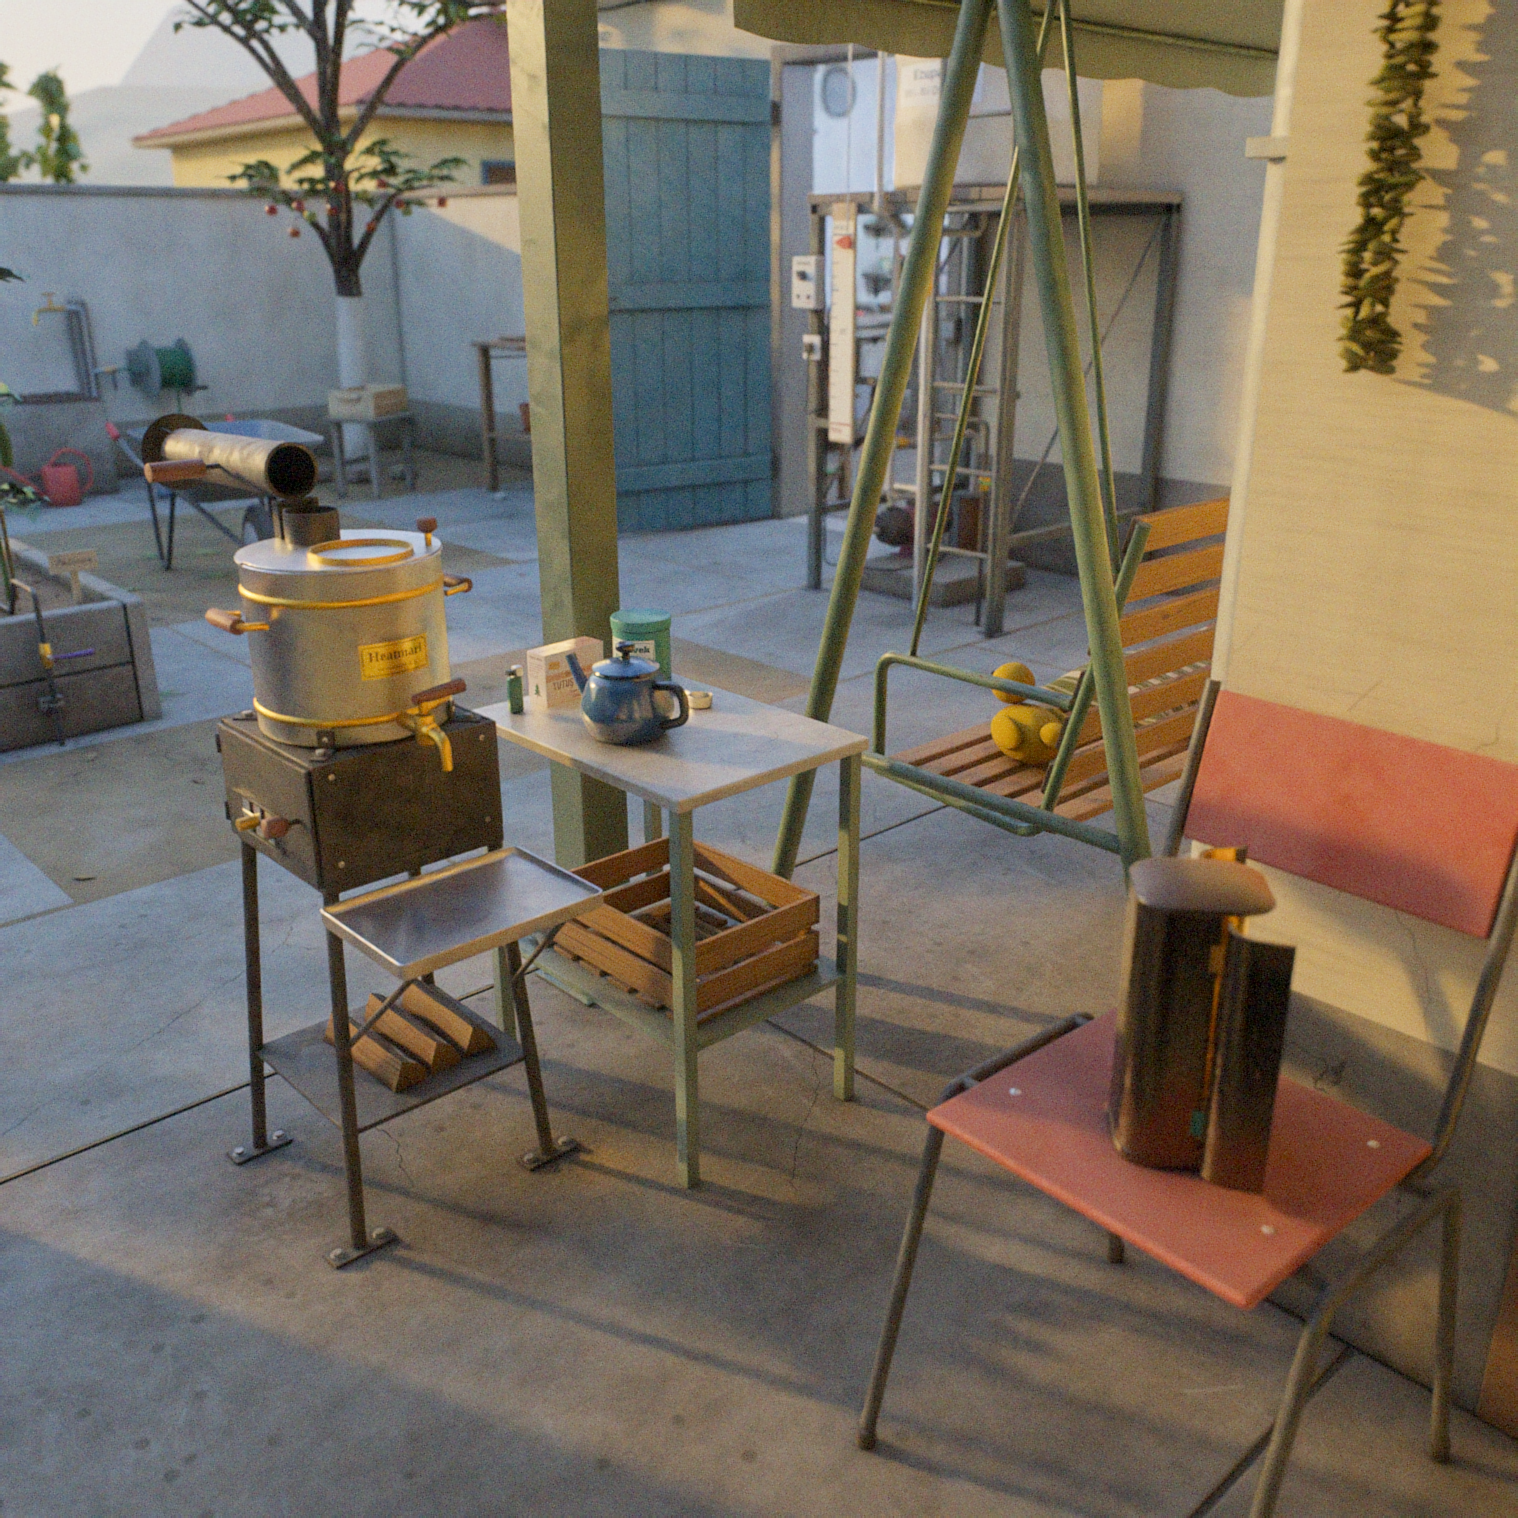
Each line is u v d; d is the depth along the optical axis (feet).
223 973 8.854
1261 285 5.424
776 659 15.408
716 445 22.026
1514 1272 5.252
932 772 7.613
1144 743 8.223
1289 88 5.171
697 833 10.915
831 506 18.213
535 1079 6.933
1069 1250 6.425
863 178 30.875
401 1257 6.392
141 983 8.737
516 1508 5.128
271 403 28.850
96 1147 7.174
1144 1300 6.122
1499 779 4.651
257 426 20.186
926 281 6.849
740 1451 5.366
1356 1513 5.101
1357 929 5.419
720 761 6.575
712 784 6.298
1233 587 5.802
